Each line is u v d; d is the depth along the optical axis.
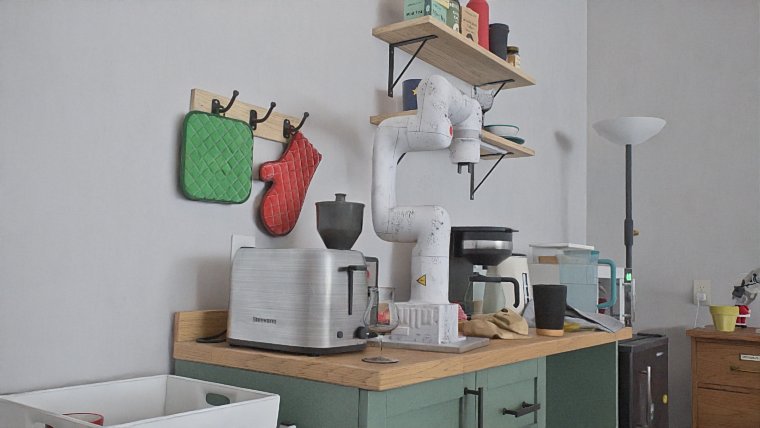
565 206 3.144
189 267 1.406
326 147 1.771
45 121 1.169
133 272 1.300
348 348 1.205
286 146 1.649
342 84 1.832
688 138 3.113
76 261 1.208
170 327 1.364
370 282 1.456
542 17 2.979
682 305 3.069
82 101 1.225
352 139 1.861
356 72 1.884
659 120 2.778
